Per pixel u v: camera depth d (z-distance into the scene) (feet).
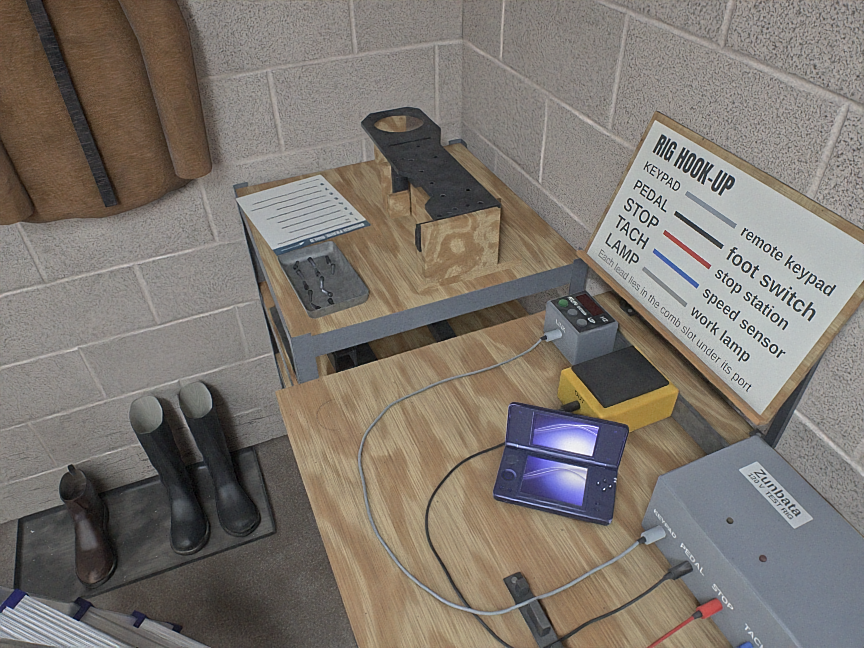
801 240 2.510
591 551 2.644
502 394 3.338
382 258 4.194
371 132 4.609
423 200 4.058
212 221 5.143
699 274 2.922
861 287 2.308
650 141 3.197
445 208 3.765
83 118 3.917
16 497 5.995
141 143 4.247
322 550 5.880
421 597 2.507
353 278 3.988
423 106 5.265
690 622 2.402
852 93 2.238
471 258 3.902
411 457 3.037
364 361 4.732
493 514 2.791
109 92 3.954
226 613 5.427
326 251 4.235
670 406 3.127
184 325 5.614
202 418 5.610
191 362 5.881
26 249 4.664
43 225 4.614
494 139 5.006
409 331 5.028
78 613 3.947
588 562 2.606
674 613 2.431
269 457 6.713
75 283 4.978
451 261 3.852
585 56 3.642
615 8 3.301
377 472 2.974
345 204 4.740
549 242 4.303
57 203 4.281
